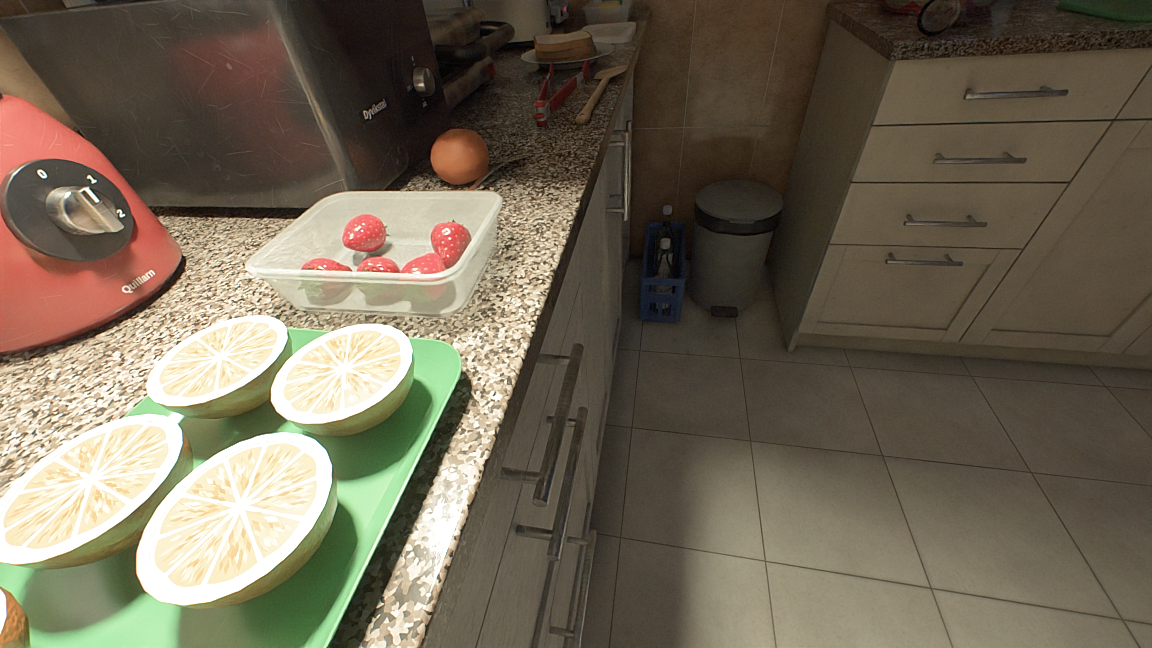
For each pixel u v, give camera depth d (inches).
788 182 64.41
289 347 10.59
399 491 8.28
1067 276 44.93
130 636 7.35
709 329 63.46
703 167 65.90
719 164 65.16
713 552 41.35
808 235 53.94
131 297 14.28
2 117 11.88
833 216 46.51
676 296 61.55
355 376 9.38
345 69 16.15
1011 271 45.40
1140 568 37.41
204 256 17.22
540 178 19.83
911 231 44.73
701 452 49.12
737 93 58.72
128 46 15.16
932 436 48.06
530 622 21.14
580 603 25.29
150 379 9.87
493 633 14.56
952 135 38.64
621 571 40.85
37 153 12.25
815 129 54.28
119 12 14.45
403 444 9.71
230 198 18.73
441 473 9.23
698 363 58.86
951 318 50.56
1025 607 36.13
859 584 38.38
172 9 14.05
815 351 58.59
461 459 9.44
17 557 7.03
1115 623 34.86
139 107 16.67
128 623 7.51
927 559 39.34
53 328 13.13
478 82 30.39
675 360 59.62
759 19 53.18
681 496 45.61
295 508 7.24
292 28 13.90
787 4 51.76
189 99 16.03
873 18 42.39
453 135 19.03
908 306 50.63
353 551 8.07
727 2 52.72
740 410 52.76
